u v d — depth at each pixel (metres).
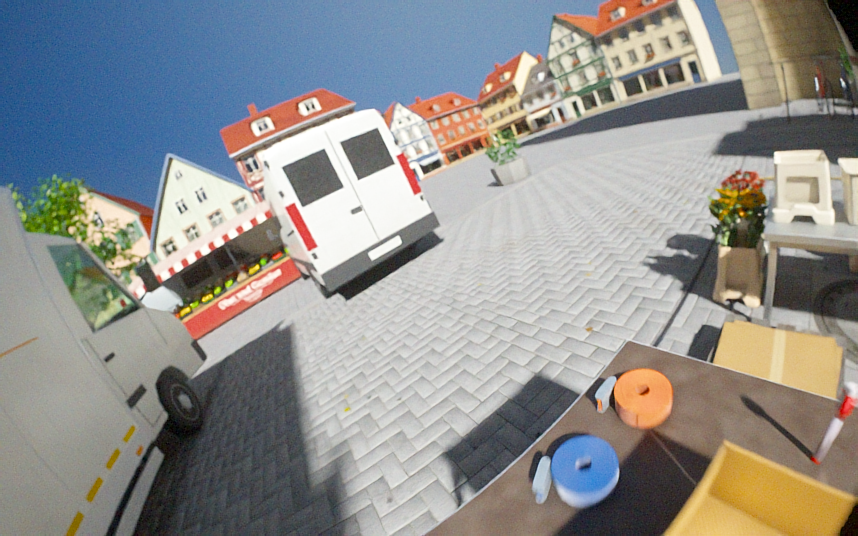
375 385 2.133
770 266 0.776
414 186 4.413
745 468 0.152
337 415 1.986
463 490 1.100
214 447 2.172
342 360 2.740
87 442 1.090
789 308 0.829
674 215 2.194
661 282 1.596
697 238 1.743
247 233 10.176
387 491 1.244
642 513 0.237
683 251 1.715
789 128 2.255
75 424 1.072
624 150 5.476
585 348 1.504
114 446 1.286
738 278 1.065
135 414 1.738
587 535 0.251
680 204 2.300
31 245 1.278
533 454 0.394
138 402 1.853
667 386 0.333
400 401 1.847
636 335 1.369
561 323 1.797
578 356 1.477
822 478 0.098
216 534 1.253
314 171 3.752
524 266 2.796
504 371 1.670
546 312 1.984
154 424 1.890
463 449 1.303
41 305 1.181
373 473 1.382
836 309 0.594
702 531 0.172
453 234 5.216
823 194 0.499
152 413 1.950
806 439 0.150
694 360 0.366
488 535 0.310
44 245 1.433
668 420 0.317
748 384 0.270
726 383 0.297
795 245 0.650
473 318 2.381
